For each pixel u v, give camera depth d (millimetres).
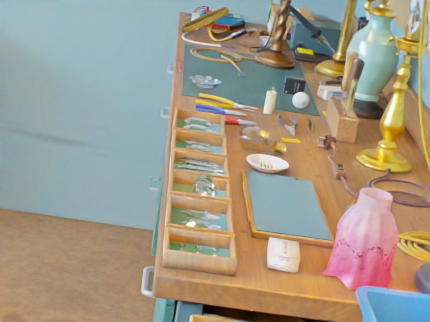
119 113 3948
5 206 4058
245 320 1757
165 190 1993
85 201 4058
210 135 2284
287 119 2629
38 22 3831
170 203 1847
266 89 2880
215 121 2455
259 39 3553
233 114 2575
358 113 2762
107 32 3848
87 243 3878
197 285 1637
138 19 3835
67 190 4042
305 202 2019
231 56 3209
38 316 3280
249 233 1855
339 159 2375
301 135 2511
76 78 3901
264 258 1758
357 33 2753
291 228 1874
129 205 4067
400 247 1904
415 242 1933
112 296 3498
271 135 2469
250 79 2962
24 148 3984
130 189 4046
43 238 3855
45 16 3825
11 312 3276
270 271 1711
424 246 1937
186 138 2283
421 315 1553
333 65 3183
